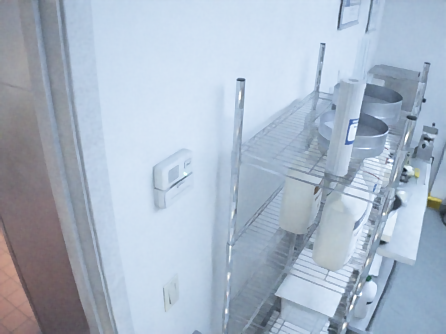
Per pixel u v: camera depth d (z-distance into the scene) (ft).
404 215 6.721
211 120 3.335
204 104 3.153
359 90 2.754
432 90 10.529
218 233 4.204
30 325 7.481
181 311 3.943
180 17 2.527
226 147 3.755
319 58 5.005
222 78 3.288
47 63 1.881
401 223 6.499
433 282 9.044
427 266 9.580
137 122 2.473
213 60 3.071
